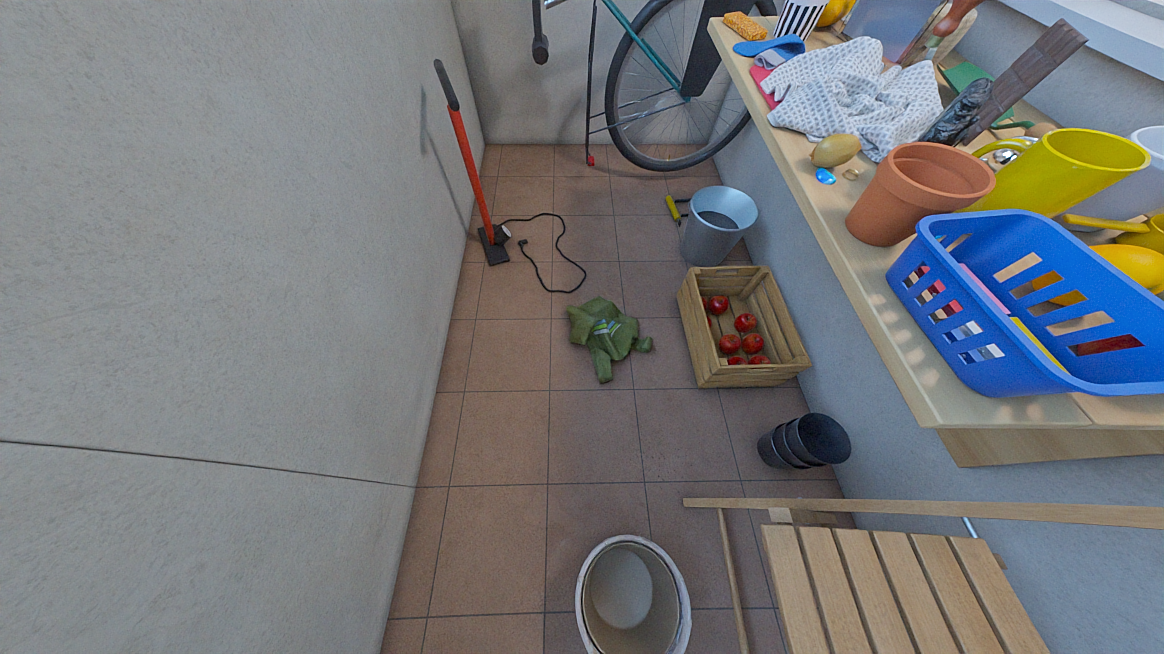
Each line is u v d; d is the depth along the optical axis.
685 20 1.379
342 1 0.679
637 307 1.275
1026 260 0.407
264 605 0.490
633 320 1.194
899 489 0.797
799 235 1.117
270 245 0.499
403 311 0.887
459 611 0.814
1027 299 0.349
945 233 0.357
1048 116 0.565
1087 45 0.502
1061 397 0.321
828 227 0.436
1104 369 0.309
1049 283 0.358
